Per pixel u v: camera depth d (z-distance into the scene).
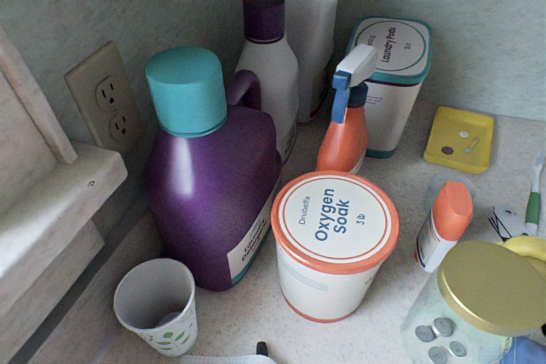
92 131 0.369
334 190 0.414
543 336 0.460
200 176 0.357
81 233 0.370
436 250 0.465
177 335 0.392
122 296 0.389
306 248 0.364
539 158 0.650
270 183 0.483
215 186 0.364
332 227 0.380
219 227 0.394
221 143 0.361
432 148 0.673
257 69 0.509
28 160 0.291
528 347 0.436
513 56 0.666
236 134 0.377
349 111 0.454
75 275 0.378
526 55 0.659
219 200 0.369
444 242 0.449
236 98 0.416
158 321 0.466
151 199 0.383
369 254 0.359
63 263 0.358
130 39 0.392
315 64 0.642
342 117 0.427
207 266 0.444
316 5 0.572
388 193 0.610
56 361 0.382
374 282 0.505
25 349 0.353
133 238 0.453
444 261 0.352
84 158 0.323
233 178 0.376
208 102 0.325
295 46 0.617
